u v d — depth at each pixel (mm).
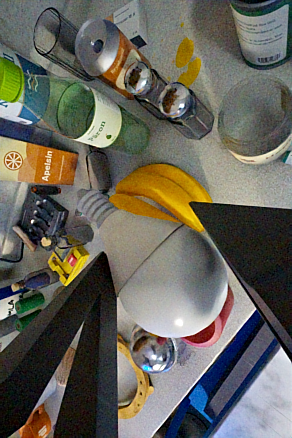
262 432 300
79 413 65
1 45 275
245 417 311
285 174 278
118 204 307
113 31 269
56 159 419
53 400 568
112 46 271
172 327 73
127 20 349
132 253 78
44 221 501
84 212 99
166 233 79
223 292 77
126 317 425
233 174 309
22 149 361
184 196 290
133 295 75
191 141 337
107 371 72
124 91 337
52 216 483
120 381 445
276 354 285
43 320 66
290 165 275
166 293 70
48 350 59
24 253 589
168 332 75
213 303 73
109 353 76
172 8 337
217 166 320
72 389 70
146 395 393
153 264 73
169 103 246
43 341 59
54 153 412
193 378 362
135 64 267
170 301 70
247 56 271
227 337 329
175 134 349
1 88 192
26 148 366
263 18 202
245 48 257
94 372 69
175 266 71
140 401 399
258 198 295
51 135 500
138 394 401
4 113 306
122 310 429
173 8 337
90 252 463
